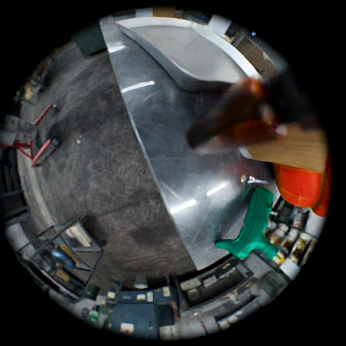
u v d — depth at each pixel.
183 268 1.199
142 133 0.088
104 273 1.018
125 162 0.905
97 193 0.893
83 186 0.860
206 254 0.119
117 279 1.072
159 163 0.093
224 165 0.103
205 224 0.109
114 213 0.939
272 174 0.129
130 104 0.082
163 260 1.104
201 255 0.118
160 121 0.089
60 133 0.727
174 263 1.144
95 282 1.030
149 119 0.087
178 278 1.247
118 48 0.059
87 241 0.698
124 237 0.983
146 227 1.003
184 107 0.090
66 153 0.782
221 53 0.081
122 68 0.072
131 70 0.075
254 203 0.099
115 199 0.926
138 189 0.948
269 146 0.053
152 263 1.089
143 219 0.988
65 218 0.841
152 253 1.061
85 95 0.720
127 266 1.047
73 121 0.748
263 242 0.052
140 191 0.953
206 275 1.013
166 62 0.062
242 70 0.092
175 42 0.068
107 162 0.879
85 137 0.809
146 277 1.133
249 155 0.094
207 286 0.879
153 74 0.080
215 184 0.104
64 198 0.824
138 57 0.071
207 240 0.114
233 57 0.079
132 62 0.072
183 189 0.099
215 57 0.082
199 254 0.117
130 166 0.916
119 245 0.987
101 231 0.936
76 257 0.432
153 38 0.061
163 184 0.096
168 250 1.086
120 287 0.886
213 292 0.729
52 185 0.771
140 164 0.927
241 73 0.094
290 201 0.066
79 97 0.705
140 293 0.768
